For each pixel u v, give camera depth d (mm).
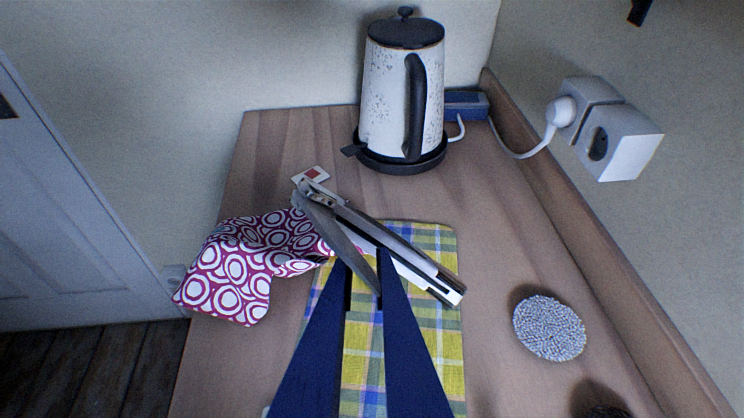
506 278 508
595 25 466
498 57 753
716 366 340
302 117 798
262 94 808
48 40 686
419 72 497
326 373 107
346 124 777
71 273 1175
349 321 462
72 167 891
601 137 429
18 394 1224
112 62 728
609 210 469
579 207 505
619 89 435
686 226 361
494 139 735
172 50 724
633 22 401
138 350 1331
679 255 372
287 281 508
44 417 1174
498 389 407
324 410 96
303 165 683
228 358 434
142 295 1289
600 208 485
